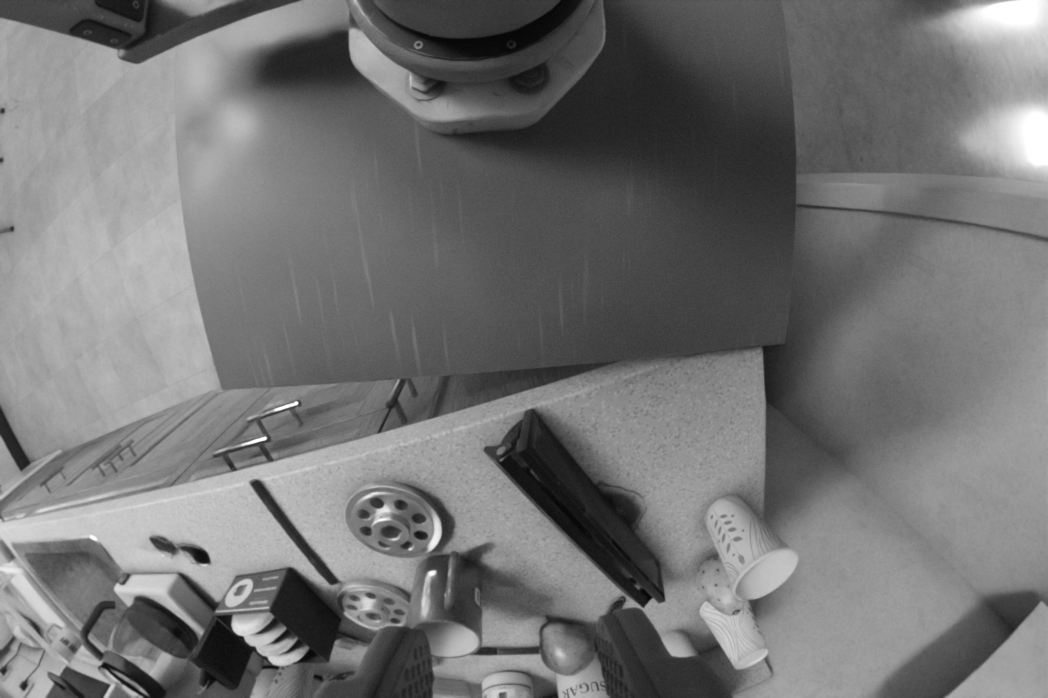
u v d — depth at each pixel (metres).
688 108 0.272
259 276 0.289
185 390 1.273
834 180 0.659
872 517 0.661
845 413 0.795
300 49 0.235
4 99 0.703
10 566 0.456
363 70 0.210
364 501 0.377
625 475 0.405
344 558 0.421
